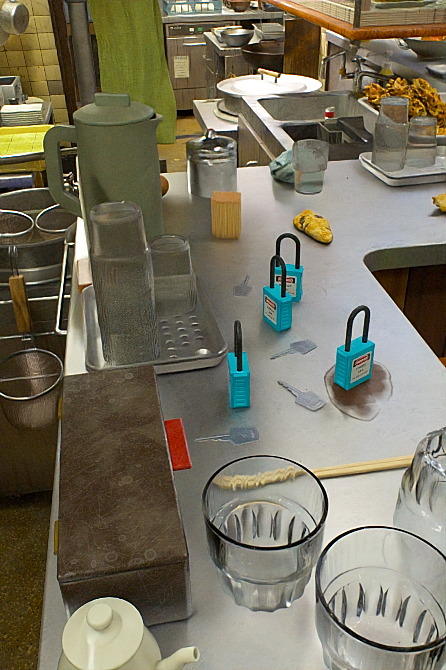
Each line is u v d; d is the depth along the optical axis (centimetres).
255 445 62.9
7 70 384.9
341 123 181.1
